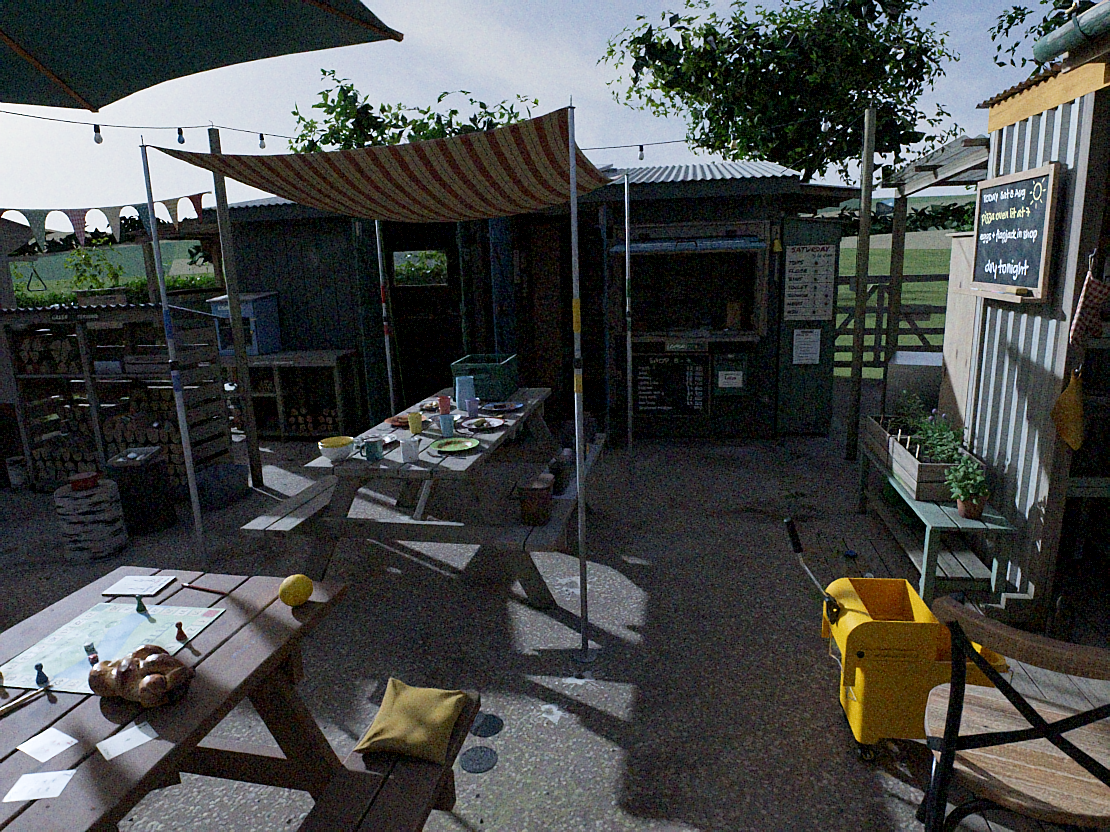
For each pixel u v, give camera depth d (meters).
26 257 5.540
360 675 2.694
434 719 1.650
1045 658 1.214
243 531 3.073
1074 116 2.472
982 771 1.456
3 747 1.214
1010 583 2.988
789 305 5.690
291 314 6.513
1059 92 2.580
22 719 1.293
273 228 6.354
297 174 2.731
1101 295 2.447
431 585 3.436
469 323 5.895
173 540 4.109
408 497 4.543
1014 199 2.860
